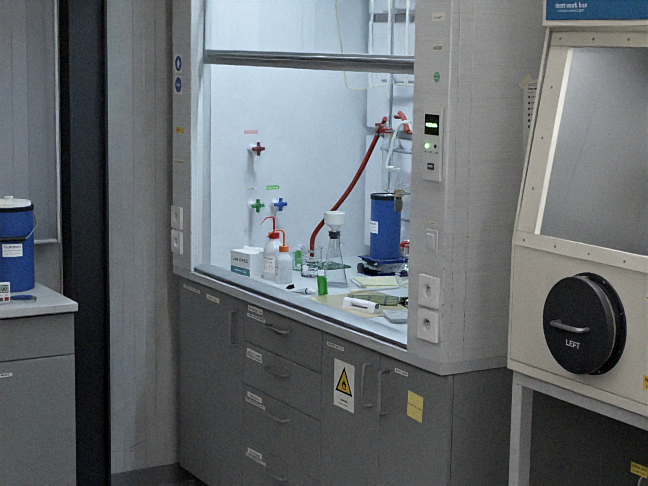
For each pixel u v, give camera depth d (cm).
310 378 427.8
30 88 472.1
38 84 473.4
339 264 513.6
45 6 470.8
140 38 501.2
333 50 520.7
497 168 359.1
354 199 535.5
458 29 346.0
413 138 362.9
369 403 397.3
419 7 356.4
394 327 404.5
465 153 352.8
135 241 511.8
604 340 302.8
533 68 360.7
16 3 465.2
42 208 480.7
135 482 525.0
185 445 518.1
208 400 496.8
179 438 533.8
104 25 482.7
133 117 504.2
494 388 369.7
